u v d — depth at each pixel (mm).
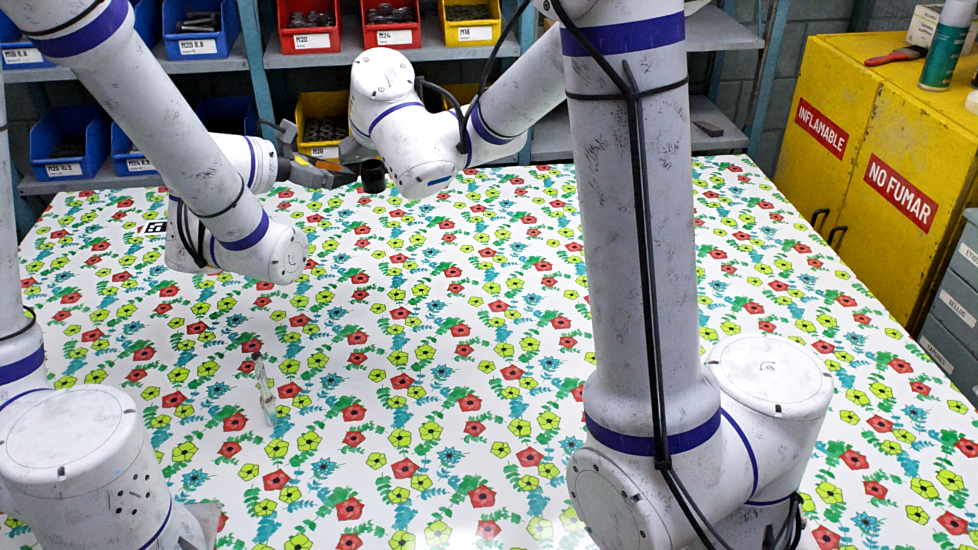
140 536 919
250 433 1257
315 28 1909
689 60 2549
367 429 1264
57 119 2187
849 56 1879
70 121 2196
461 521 1112
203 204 1047
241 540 1085
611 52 660
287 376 1373
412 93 1176
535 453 1220
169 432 1259
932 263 1616
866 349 1431
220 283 1615
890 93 1700
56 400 906
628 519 832
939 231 1580
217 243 1187
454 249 1724
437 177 1151
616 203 717
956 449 1223
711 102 2502
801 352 976
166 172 988
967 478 1173
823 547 1072
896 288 1736
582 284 1609
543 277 1631
